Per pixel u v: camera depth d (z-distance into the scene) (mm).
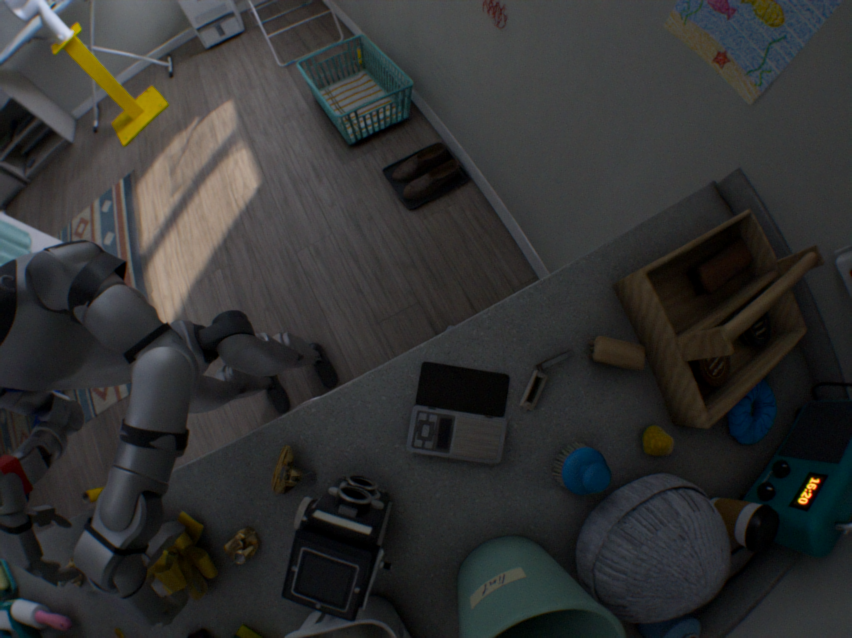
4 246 848
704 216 438
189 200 1538
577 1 486
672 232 434
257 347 685
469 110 1177
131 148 1672
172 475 392
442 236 1423
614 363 367
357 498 310
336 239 1441
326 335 1357
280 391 1287
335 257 1424
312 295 1394
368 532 252
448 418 382
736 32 266
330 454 394
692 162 484
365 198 1477
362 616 290
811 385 366
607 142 670
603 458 346
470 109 1166
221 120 1648
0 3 723
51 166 1744
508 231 1416
